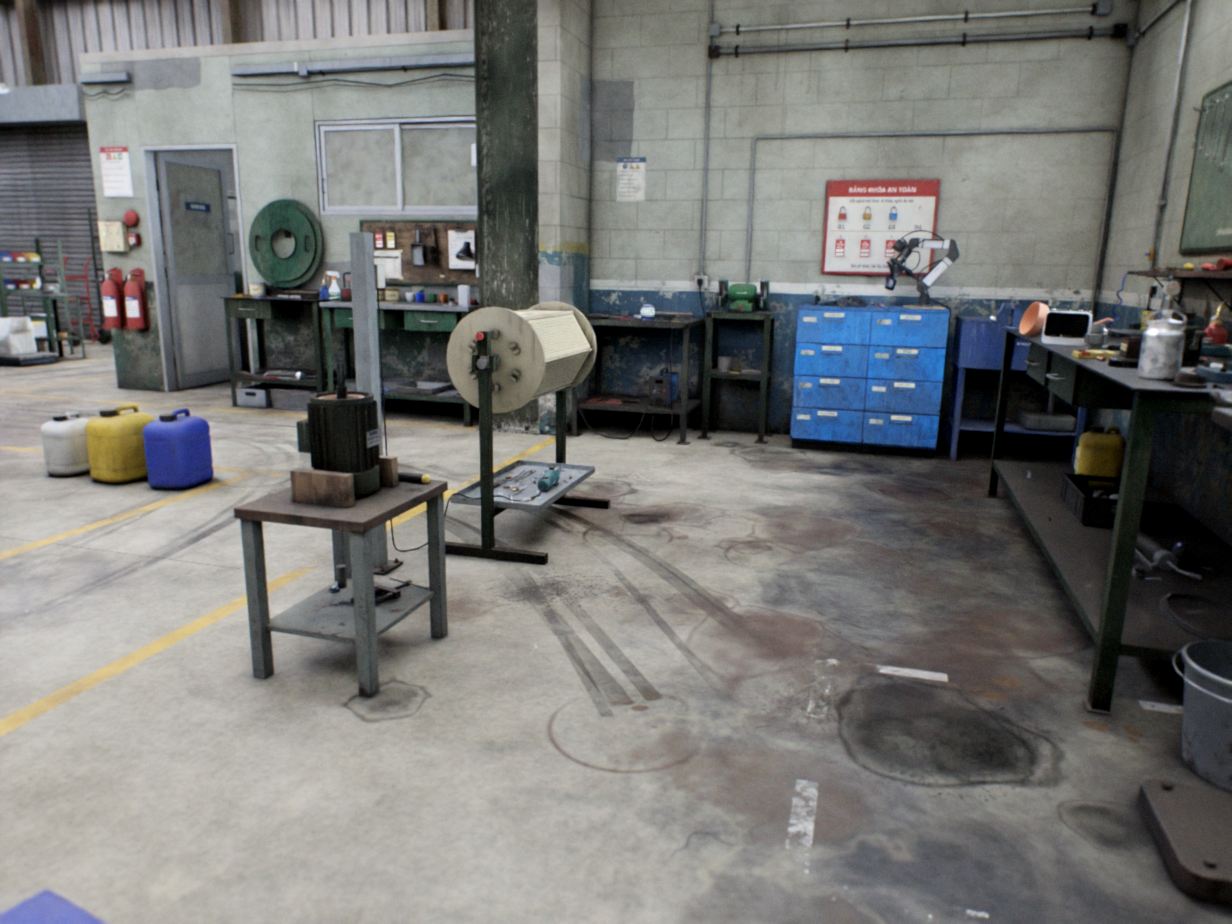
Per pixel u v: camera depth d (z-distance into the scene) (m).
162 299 7.393
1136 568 2.745
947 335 5.175
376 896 1.595
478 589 3.103
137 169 7.146
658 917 1.556
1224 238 3.432
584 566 3.359
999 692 2.410
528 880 1.643
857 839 1.778
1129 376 2.345
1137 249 4.628
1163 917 1.577
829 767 2.033
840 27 5.445
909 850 1.747
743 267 5.925
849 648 2.673
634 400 5.945
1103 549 3.037
